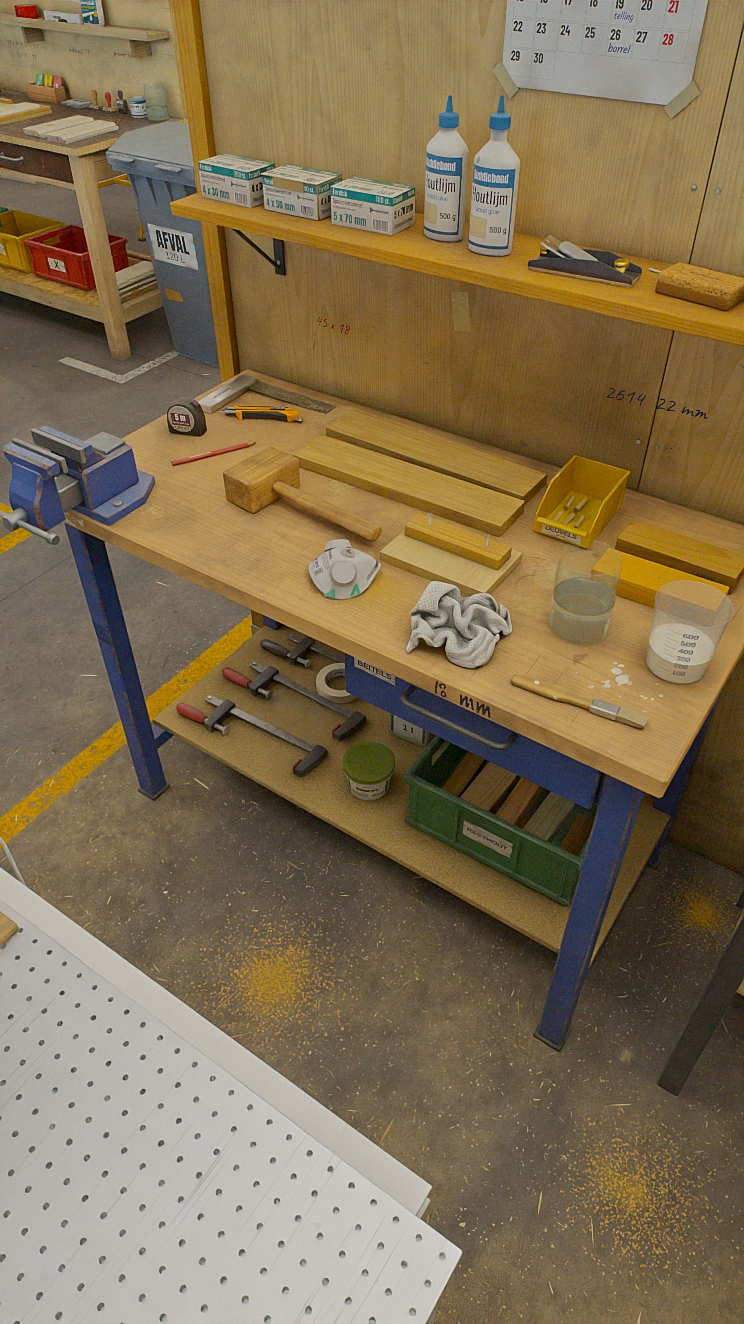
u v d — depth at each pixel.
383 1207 0.823
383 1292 0.774
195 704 2.227
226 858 2.122
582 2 1.262
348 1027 1.816
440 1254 0.800
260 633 2.427
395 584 1.442
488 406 1.742
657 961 1.920
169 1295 0.774
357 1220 0.815
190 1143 0.864
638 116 1.306
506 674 1.284
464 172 1.406
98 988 0.983
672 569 1.410
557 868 1.738
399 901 2.033
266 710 2.210
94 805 2.242
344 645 1.364
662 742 1.185
